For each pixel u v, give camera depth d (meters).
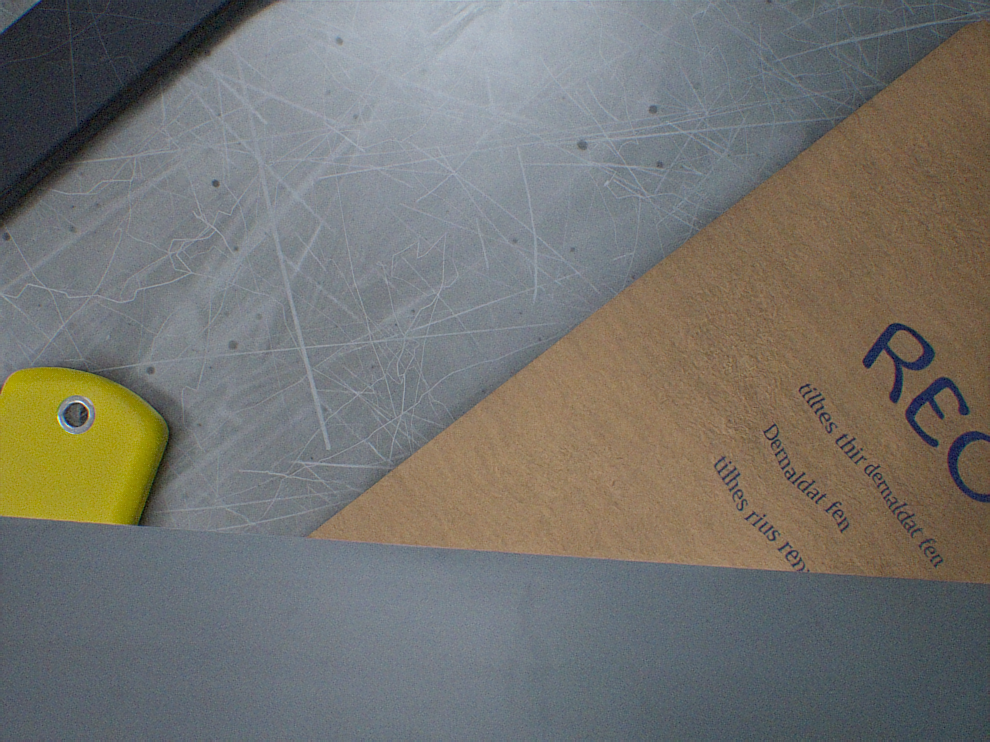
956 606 0.083
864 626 0.079
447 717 0.063
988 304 0.244
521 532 0.242
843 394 0.243
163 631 0.071
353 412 0.248
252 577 0.080
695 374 0.241
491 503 0.242
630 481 0.241
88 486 0.238
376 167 0.251
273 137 0.252
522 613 0.077
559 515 0.242
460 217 0.250
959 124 0.247
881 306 0.245
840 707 0.068
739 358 0.242
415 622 0.075
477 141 0.251
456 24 0.253
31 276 0.250
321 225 0.251
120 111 0.252
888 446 0.242
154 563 0.081
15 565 0.079
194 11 0.246
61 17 0.246
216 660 0.068
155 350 0.249
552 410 0.242
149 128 0.252
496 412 0.243
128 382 0.249
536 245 0.250
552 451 0.242
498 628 0.075
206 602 0.075
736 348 0.242
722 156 0.251
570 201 0.251
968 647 0.077
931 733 0.065
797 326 0.244
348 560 0.084
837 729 0.065
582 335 0.241
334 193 0.251
